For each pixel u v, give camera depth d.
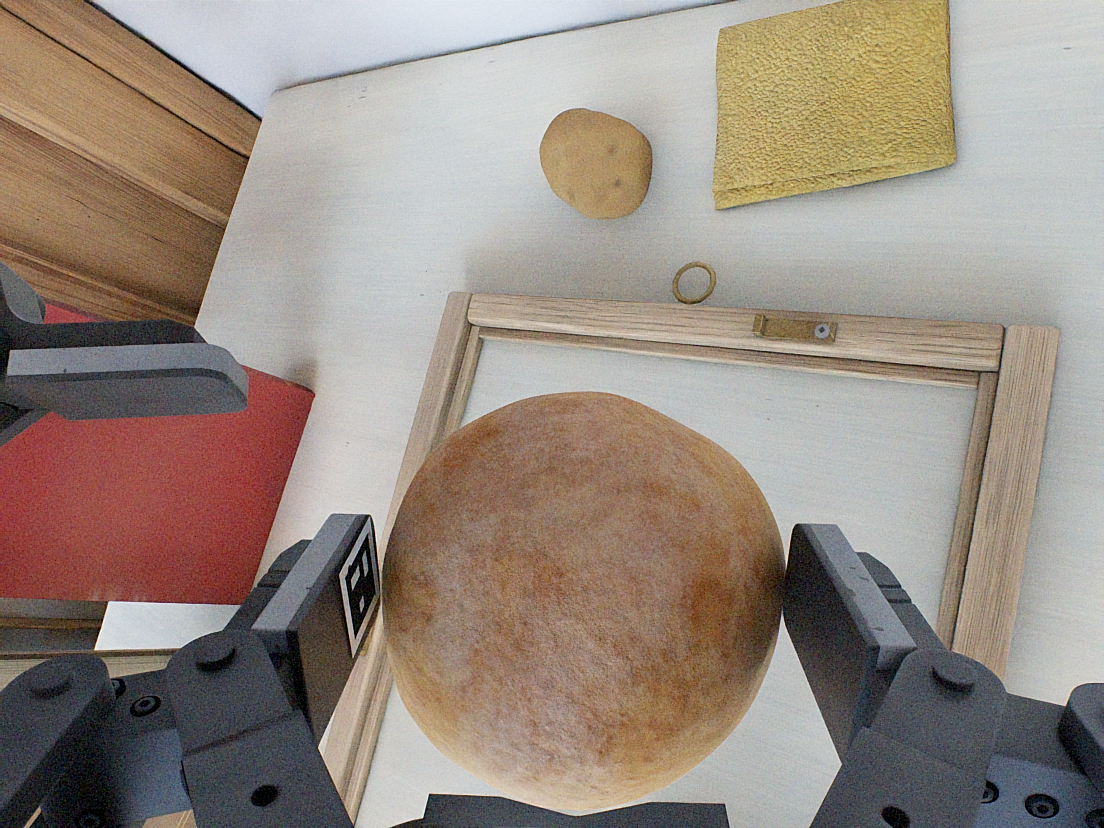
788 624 0.131
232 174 0.606
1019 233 0.256
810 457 0.276
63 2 0.476
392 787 0.339
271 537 0.426
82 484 0.333
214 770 0.067
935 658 0.090
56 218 0.506
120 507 0.350
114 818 0.087
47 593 0.329
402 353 0.405
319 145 0.498
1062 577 0.226
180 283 0.590
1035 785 0.081
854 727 0.099
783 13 0.318
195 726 0.079
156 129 0.548
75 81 0.495
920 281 0.270
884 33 0.290
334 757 0.344
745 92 0.318
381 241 0.438
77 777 0.084
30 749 0.075
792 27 0.309
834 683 0.106
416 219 0.426
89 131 0.508
